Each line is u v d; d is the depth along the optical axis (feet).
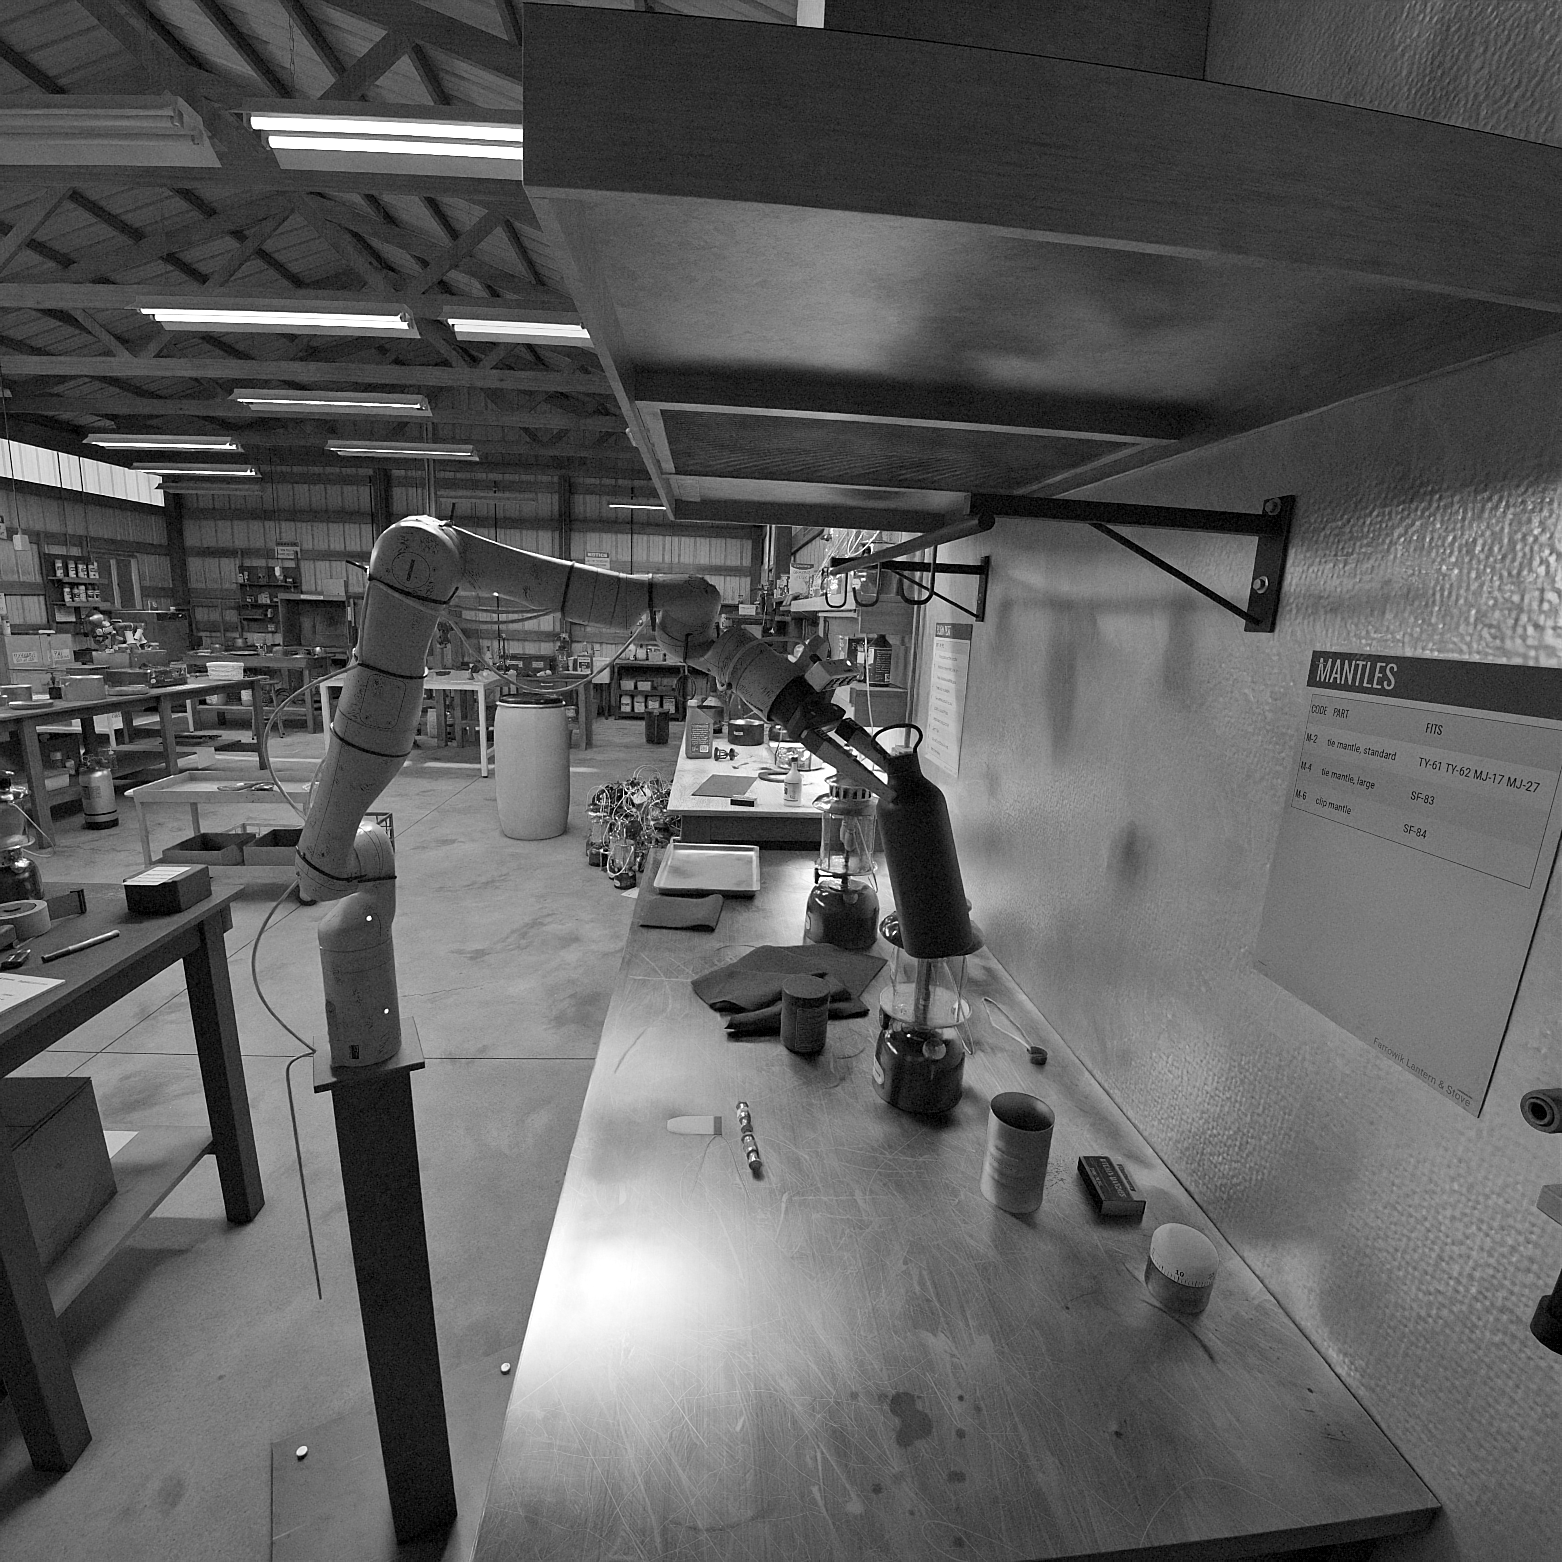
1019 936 4.626
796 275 1.961
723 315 2.252
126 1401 4.566
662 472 4.377
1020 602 4.723
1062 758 4.118
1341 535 2.265
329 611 34.760
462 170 7.044
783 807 7.512
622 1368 2.135
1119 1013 3.474
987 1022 4.161
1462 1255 1.806
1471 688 1.843
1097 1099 3.497
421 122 6.522
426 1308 3.718
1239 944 2.689
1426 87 1.927
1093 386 2.742
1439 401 1.932
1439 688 1.932
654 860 6.662
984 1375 2.154
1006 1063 3.771
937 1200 2.842
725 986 4.420
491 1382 4.868
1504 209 1.408
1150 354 2.383
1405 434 2.038
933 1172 2.991
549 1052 8.784
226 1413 4.562
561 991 10.213
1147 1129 3.214
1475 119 1.795
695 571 36.241
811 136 1.297
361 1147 3.386
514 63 10.451
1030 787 4.523
